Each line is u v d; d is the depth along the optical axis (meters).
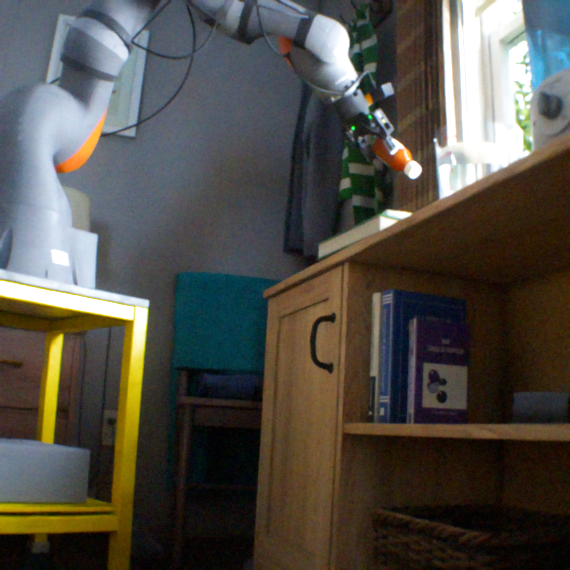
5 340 1.720
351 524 1.187
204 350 2.218
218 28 1.394
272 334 1.612
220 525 2.252
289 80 2.617
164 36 2.461
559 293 1.229
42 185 1.260
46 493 1.158
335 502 1.193
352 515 1.190
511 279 1.331
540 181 0.812
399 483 1.232
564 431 0.695
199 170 2.426
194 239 2.380
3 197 1.247
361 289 1.267
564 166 0.760
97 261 2.248
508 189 0.849
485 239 1.074
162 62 2.441
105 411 2.176
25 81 2.250
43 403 1.479
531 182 0.818
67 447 1.247
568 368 1.183
